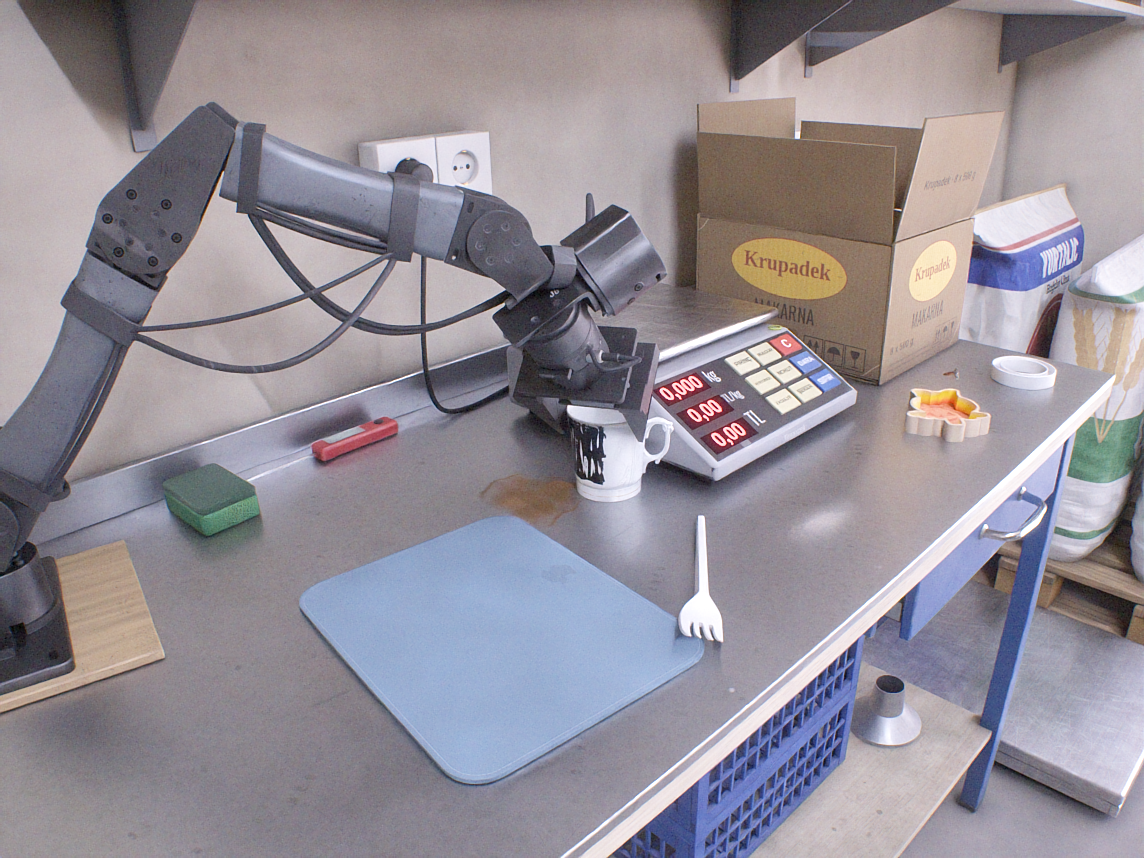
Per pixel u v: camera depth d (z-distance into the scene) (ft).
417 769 1.828
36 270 2.530
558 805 1.731
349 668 2.144
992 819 4.902
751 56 4.524
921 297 3.879
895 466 3.098
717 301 3.789
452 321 2.325
